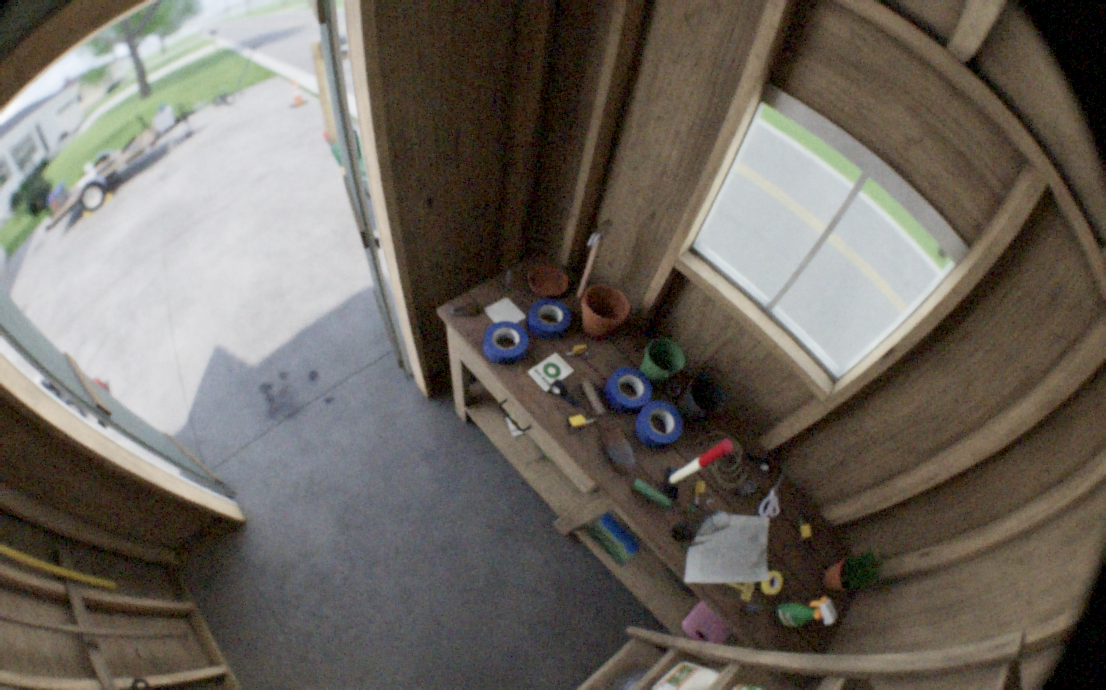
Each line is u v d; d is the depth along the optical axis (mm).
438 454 1926
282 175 3289
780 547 926
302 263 2588
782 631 776
